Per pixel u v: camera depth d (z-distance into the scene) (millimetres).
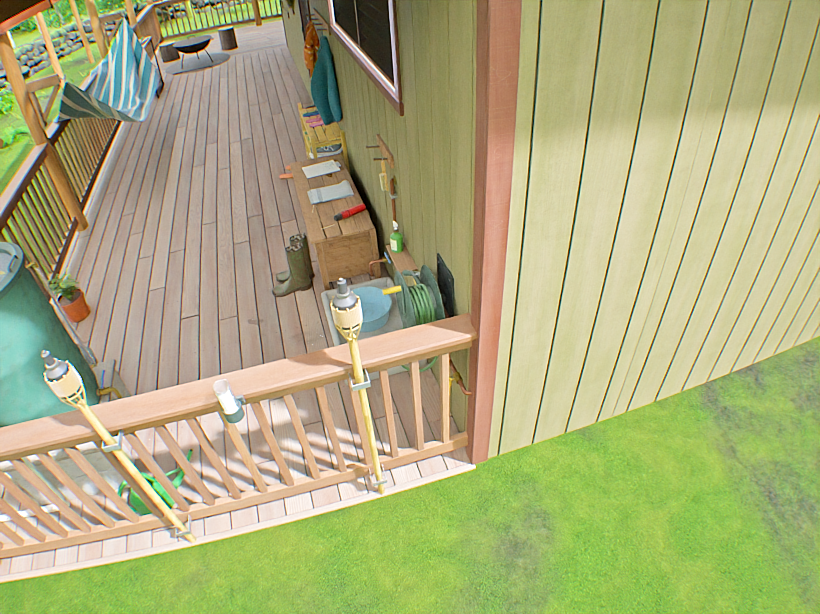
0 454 1700
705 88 1582
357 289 3529
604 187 1736
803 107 1761
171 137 6243
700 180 1850
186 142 6064
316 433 2855
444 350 2109
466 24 1428
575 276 1982
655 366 2622
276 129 6111
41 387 2122
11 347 1944
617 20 1348
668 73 1507
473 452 2574
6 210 3209
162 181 5314
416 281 2698
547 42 1342
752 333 2764
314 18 4630
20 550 2188
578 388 2516
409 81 2138
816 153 1955
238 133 6120
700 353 2698
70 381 1535
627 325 2311
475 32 1386
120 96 5793
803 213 2196
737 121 1713
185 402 1847
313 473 2410
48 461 1862
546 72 1401
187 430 2901
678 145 1713
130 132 6555
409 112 2260
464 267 2040
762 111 1716
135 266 4163
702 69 1529
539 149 1563
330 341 3385
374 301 3582
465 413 2614
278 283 3868
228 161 5535
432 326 2076
